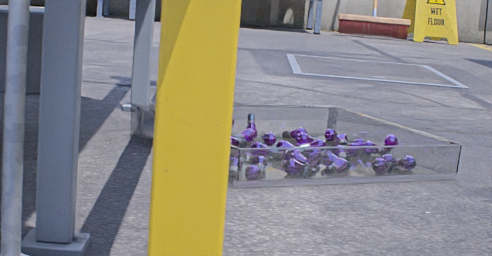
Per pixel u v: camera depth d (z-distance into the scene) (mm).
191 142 855
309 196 1411
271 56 3850
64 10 984
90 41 3919
